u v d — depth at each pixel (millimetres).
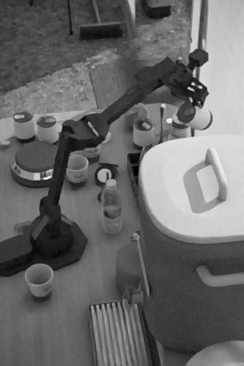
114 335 1837
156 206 1322
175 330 1499
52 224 1992
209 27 2425
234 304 1435
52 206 1981
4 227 2181
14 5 4656
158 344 1673
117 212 2089
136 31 4427
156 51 4224
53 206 1982
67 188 2310
